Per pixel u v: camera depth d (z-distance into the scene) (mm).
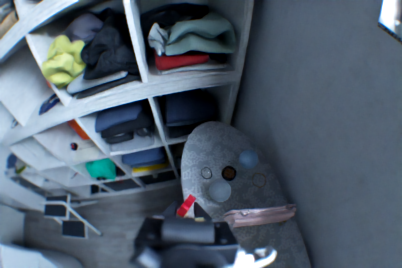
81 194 1106
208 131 620
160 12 406
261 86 516
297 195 408
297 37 273
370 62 111
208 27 369
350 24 115
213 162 532
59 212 707
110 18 338
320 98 272
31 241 707
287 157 450
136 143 749
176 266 68
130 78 458
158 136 814
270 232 366
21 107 354
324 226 271
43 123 415
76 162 704
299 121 366
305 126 346
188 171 512
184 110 691
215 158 542
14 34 117
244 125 743
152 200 1266
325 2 139
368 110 146
